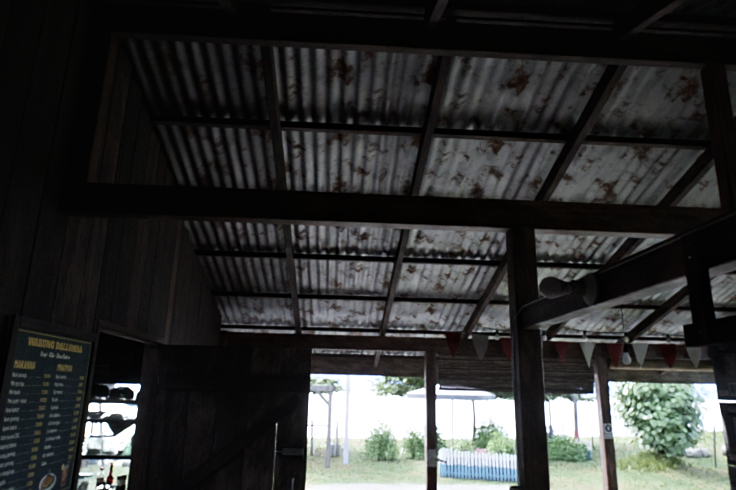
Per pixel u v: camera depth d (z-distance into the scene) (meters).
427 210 2.149
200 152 3.316
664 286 1.183
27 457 1.891
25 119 1.830
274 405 3.268
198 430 3.209
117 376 4.864
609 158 3.339
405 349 5.313
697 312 1.007
